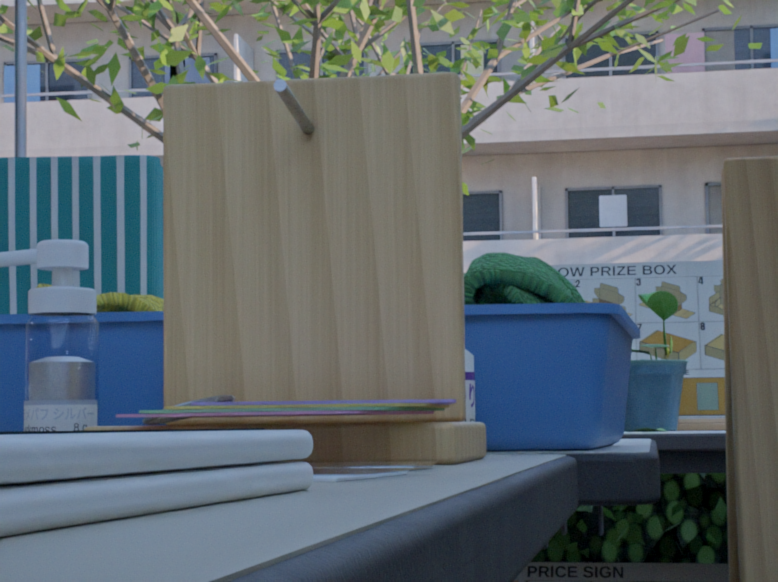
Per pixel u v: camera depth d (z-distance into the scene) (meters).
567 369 0.686
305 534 0.170
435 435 0.469
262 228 0.549
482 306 0.688
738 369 0.895
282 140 0.550
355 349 0.541
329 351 0.542
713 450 2.192
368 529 0.186
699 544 2.993
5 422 0.735
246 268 0.549
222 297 0.549
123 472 0.205
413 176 0.542
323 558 0.151
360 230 0.543
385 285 0.541
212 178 0.553
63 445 0.185
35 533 0.179
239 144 0.552
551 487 0.456
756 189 0.925
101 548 0.155
